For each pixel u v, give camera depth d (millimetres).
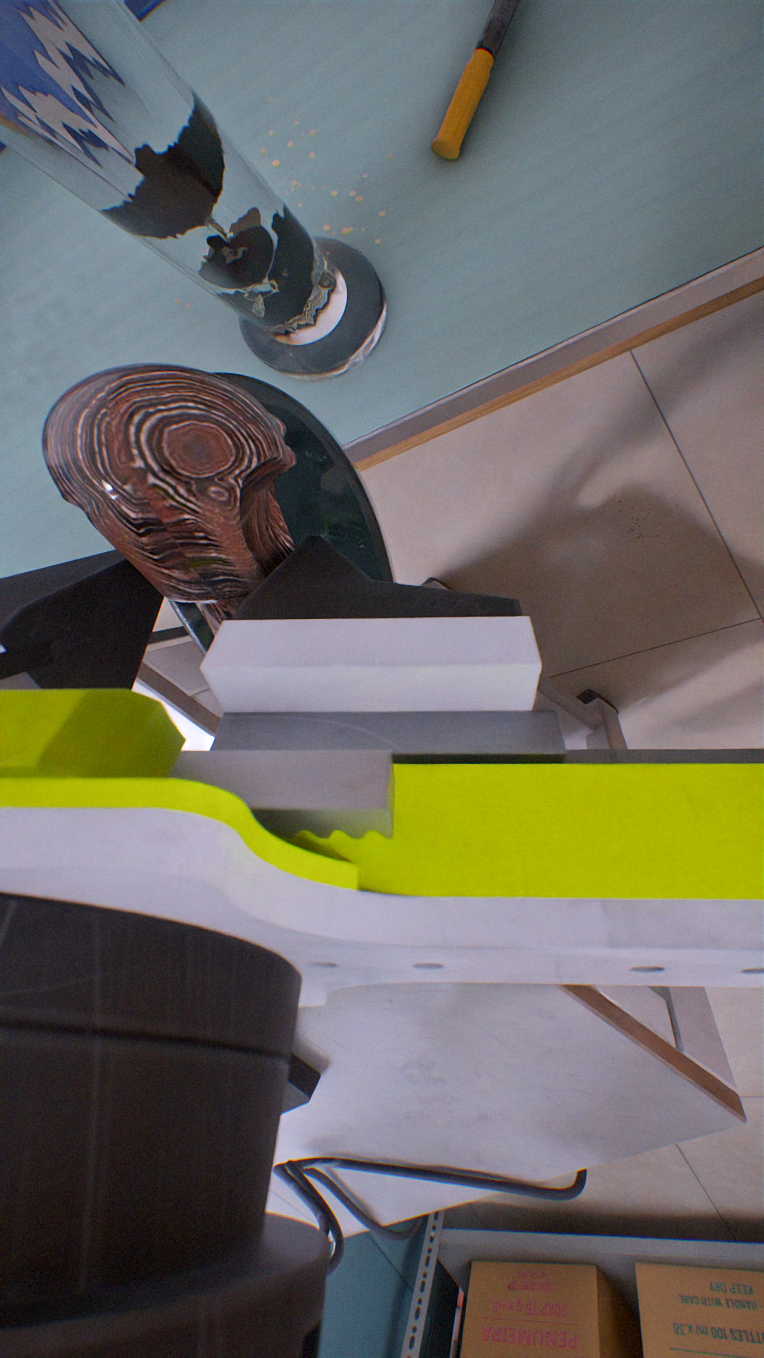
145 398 87
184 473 91
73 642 94
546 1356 1166
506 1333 1225
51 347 225
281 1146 345
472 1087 291
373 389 201
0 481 250
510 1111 290
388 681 67
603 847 56
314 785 53
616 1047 261
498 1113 292
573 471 890
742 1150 1231
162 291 208
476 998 272
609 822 58
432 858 56
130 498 93
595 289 176
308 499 139
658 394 831
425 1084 299
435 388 196
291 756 56
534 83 164
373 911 51
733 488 846
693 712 963
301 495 138
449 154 172
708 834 57
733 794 61
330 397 205
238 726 70
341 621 72
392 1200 336
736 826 57
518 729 68
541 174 171
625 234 170
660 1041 268
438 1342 1385
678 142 161
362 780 53
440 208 179
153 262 205
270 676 66
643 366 825
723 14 151
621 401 845
